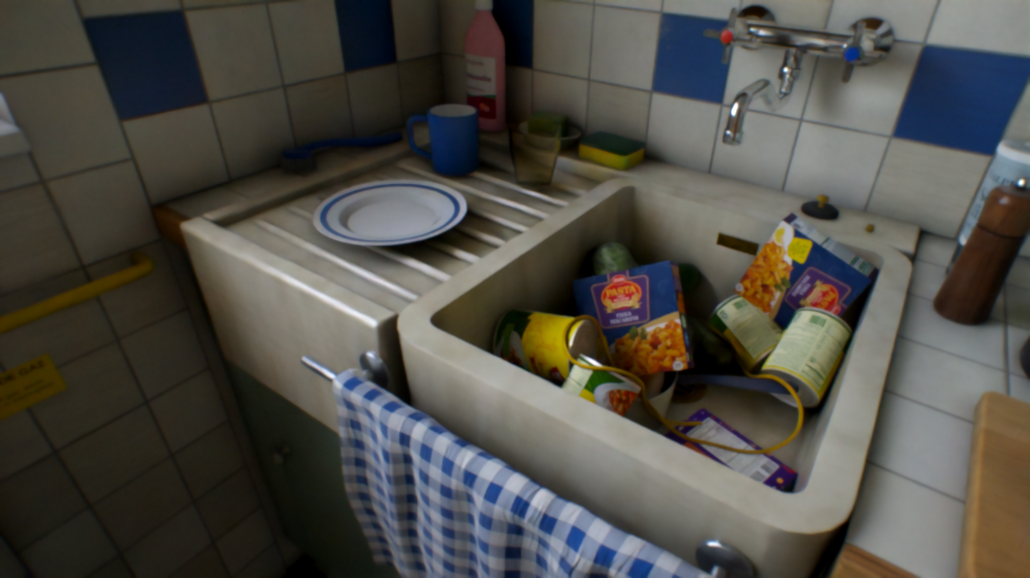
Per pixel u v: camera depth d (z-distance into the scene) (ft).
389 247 2.350
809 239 2.370
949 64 2.312
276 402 2.927
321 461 2.934
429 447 1.638
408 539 2.000
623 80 3.127
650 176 2.993
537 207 2.807
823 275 2.386
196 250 2.388
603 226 2.813
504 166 3.147
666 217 2.859
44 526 2.613
